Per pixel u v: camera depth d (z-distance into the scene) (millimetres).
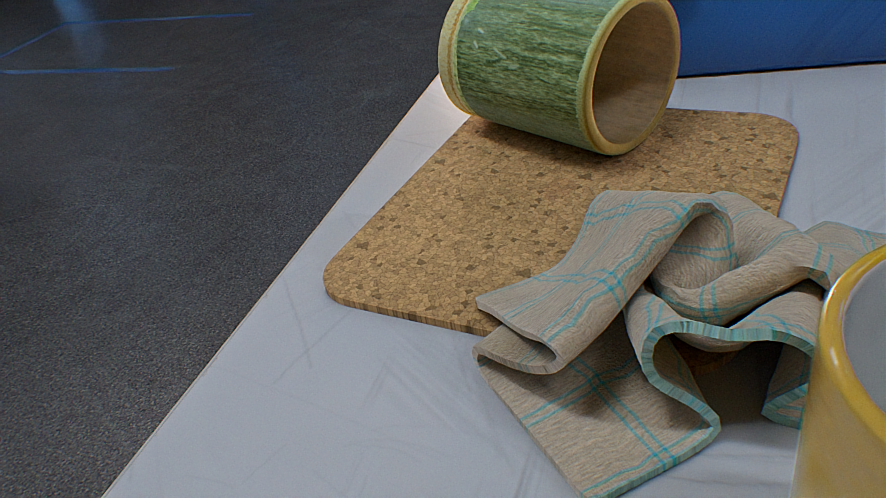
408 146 446
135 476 266
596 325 238
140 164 2317
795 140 374
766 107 415
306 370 297
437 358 291
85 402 1448
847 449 127
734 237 280
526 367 252
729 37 442
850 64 441
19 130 2724
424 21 3027
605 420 248
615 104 411
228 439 274
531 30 365
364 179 420
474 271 327
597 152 377
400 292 323
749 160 365
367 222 374
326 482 250
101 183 2248
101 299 1733
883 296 156
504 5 381
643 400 251
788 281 238
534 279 306
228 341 321
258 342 317
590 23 345
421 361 291
